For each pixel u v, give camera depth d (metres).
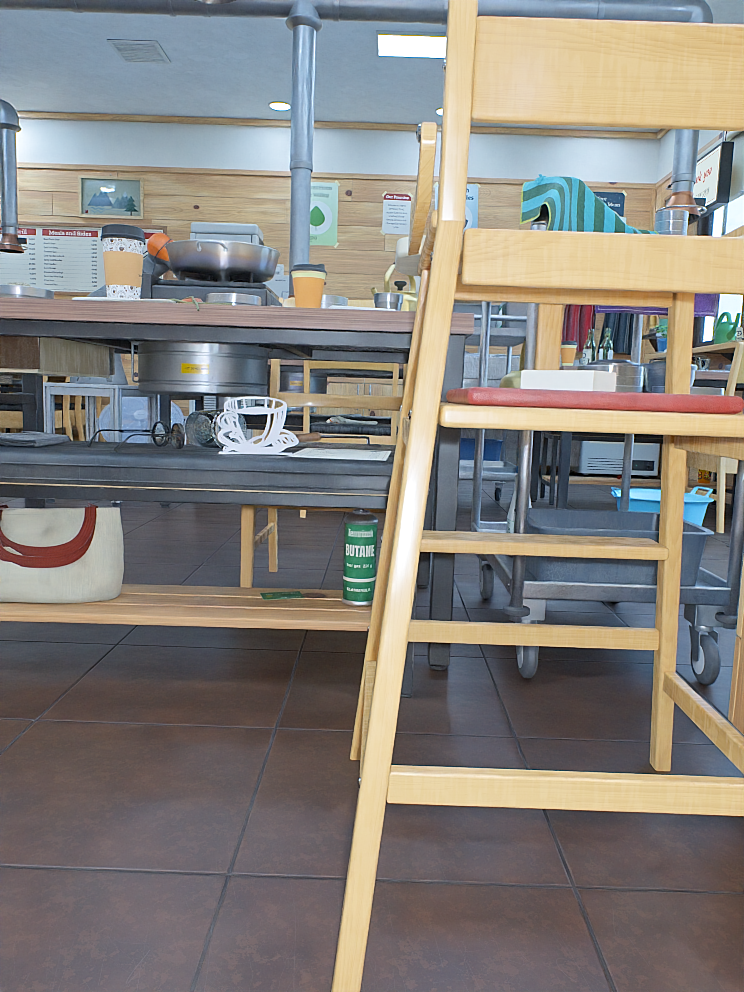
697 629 1.587
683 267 0.709
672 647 1.138
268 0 3.653
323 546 2.877
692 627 1.602
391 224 6.039
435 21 3.714
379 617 1.129
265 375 1.879
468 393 0.759
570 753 1.251
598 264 0.709
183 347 1.736
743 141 4.502
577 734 1.323
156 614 1.469
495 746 1.266
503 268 0.710
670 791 0.685
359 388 5.521
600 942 0.815
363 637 1.812
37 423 2.235
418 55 4.677
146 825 1.003
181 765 1.166
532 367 1.477
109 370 2.122
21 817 1.011
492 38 0.676
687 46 0.675
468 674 1.593
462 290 0.993
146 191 6.025
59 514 1.523
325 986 0.741
